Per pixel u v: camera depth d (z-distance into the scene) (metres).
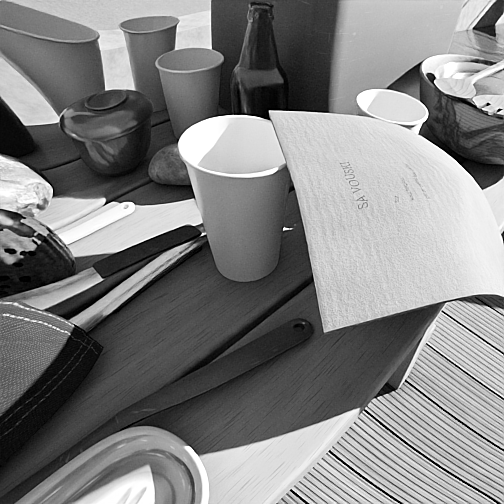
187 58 0.493
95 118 0.365
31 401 0.227
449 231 0.253
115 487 0.209
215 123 0.312
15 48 0.386
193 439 0.241
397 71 0.570
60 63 0.398
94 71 0.428
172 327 0.307
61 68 0.401
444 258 0.238
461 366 1.148
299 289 0.374
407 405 1.027
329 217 0.245
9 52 0.390
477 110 0.490
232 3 0.467
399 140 0.338
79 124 0.359
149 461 0.216
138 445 0.217
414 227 0.248
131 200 0.405
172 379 0.274
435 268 0.232
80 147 0.375
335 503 0.794
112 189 0.412
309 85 0.460
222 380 0.269
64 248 0.287
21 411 0.225
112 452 0.212
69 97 0.423
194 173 0.269
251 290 0.351
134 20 0.495
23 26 0.429
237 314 0.329
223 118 0.314
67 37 0.443
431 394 1.063
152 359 0.280
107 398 0.246
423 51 0.601
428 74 0.625
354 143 0.312
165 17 0.518
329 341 0.326
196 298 0.333
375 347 0.330
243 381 0.286
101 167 0.396
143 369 0.271
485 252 0.260
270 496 0.225
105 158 0.388
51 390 0.232
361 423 0.967
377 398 1.027
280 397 0.283
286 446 0.256
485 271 0.245
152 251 0.318
